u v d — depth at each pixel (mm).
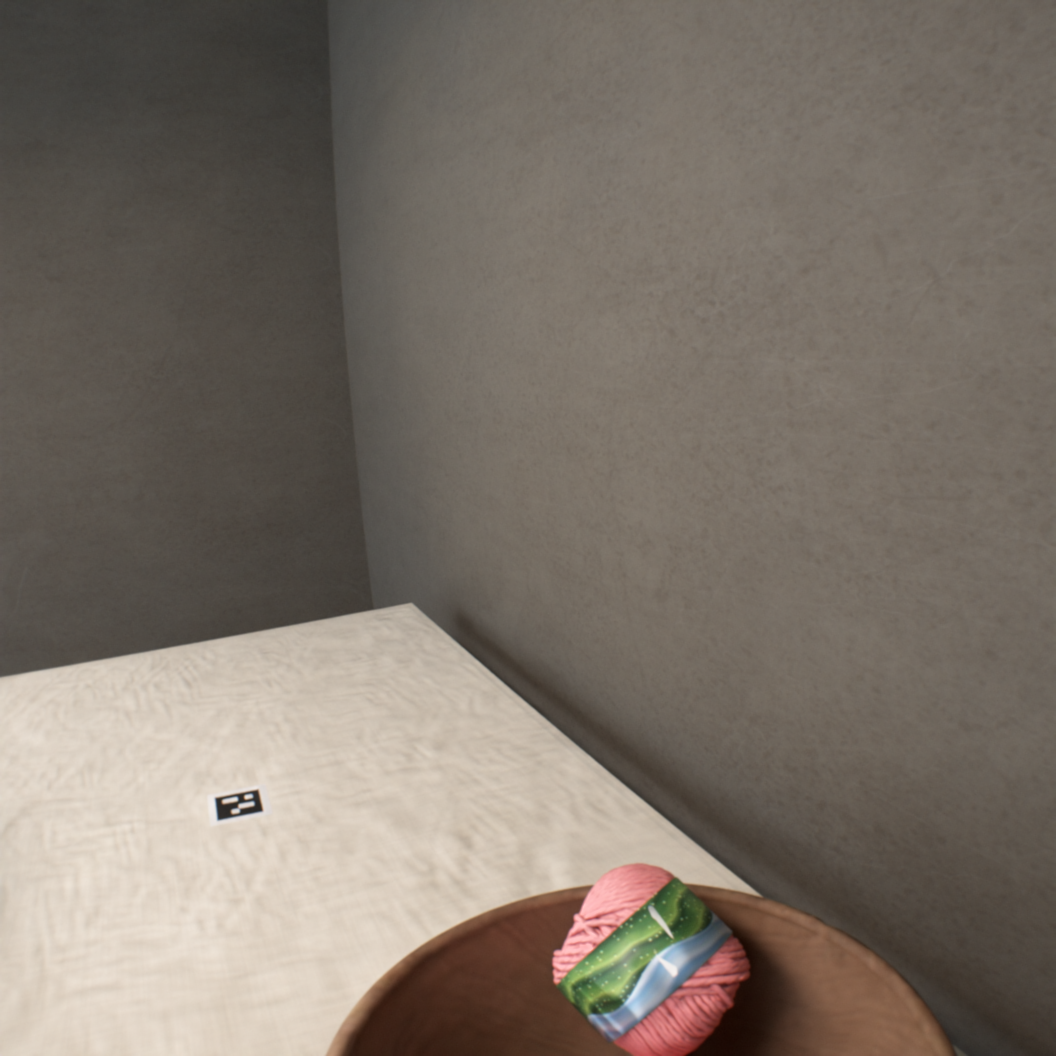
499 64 898
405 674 1058
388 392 1574
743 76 536
